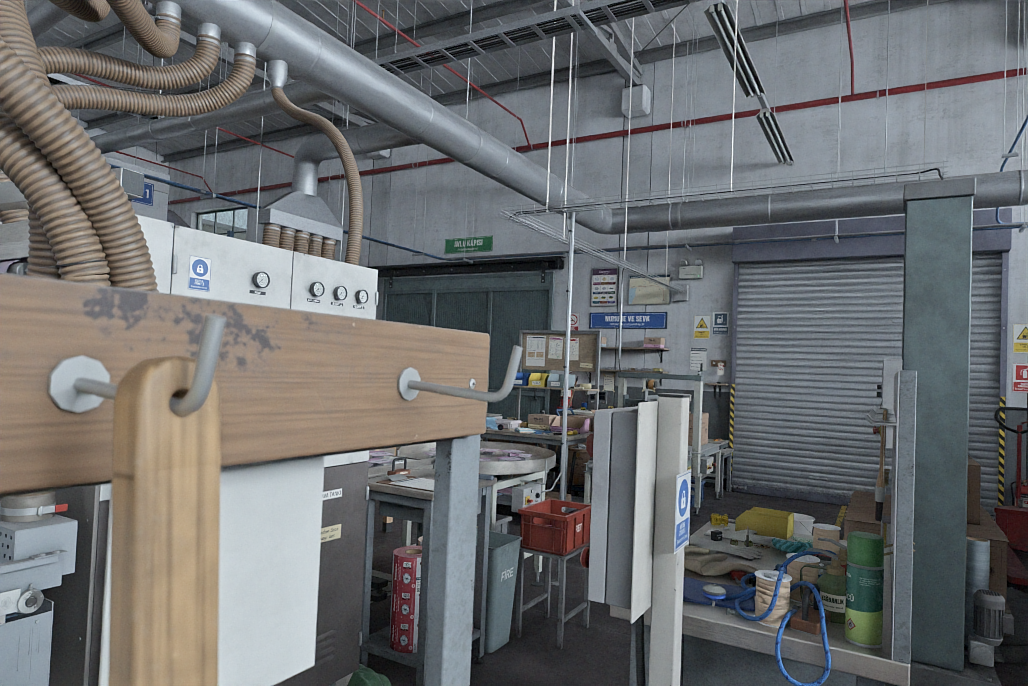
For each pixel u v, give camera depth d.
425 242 10.448
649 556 1.244
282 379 0.338
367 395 0.393
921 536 2.947
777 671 1.722
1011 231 6.461
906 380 1.230
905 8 7.089
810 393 7.478
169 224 1.792
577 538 3.356
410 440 0.430
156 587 0.208
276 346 0.334
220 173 13.163
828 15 7.506
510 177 5.395
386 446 0.436
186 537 0.217
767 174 7.874
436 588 0.505
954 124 6.944
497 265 9.730
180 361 0.219
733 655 1.779
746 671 1.760
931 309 2.969
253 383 0.323
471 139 4.779
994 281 6.692
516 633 3.322
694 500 6.370
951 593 2.881
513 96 9.745
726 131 8.144
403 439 0.424
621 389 6.363
